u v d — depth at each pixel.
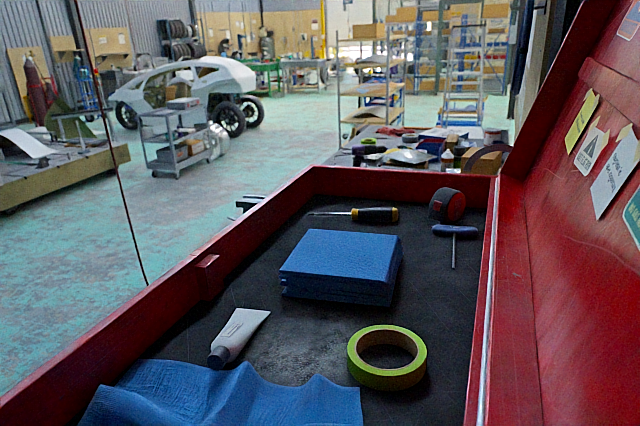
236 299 0.747
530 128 0.963
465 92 12.111
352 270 0.723
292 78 13.372
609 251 0.424
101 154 6.119
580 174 0.612
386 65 6.146
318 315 0.695
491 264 0.655
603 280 0.411
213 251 0.774
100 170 6.130
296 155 7.002
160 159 6.164
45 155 6.036
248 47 19.359
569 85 0.908
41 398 0.490
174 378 0.581
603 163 0.540
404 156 2.575
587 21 0.858
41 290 3.601
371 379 0.546
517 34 8.208
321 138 7.972
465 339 0.628
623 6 0.763
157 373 0.591
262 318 0.684
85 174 5.910
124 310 0.597
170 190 5.729
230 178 6.076
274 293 0.758
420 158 2.544
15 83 10.323
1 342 3.005
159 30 14.145
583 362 0.385
